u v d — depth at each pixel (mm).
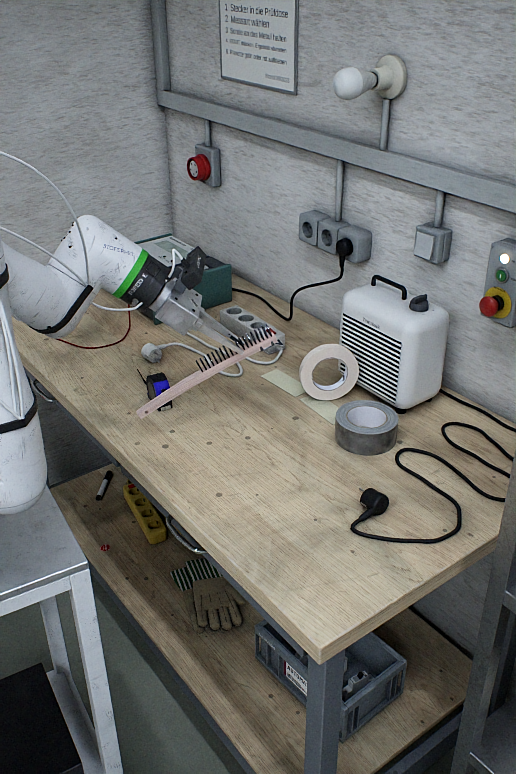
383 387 1604
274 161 1954
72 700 1809
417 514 1338
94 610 1299
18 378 1021
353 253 1753
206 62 2056
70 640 2235
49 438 2544
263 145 1970
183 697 2066
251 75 1912
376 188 1691
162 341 1907
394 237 1694
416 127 1546
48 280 1312
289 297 2090
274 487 1406
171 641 1922
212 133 2139
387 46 1541
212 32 1993
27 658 2182
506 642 1679
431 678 1820
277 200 1996
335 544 1275
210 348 1872
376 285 1639
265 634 1787
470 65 1399
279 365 1797
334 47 1659
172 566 2147
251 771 1680
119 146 2265
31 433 1088
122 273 1384
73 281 1359
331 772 1397
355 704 1632
